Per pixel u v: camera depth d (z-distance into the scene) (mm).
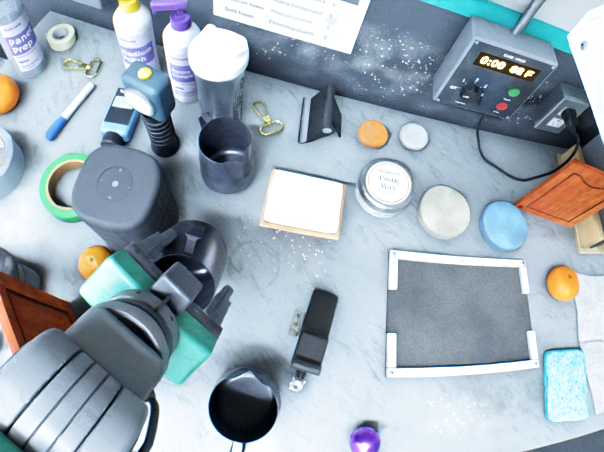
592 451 746
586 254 761
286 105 682
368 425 392
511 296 621
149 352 159
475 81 659
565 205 734
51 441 67
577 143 705
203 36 455
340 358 443
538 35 669
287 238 526
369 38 650
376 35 646
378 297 529
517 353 549
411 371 460
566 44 689
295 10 590
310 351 396
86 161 325
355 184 644
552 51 661
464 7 614
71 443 73
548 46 666
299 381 385
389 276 550
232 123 513
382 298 531
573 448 802
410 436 401
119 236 323
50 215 353
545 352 568
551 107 769
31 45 414
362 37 647
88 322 140
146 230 344
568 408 497
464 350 521
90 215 295
